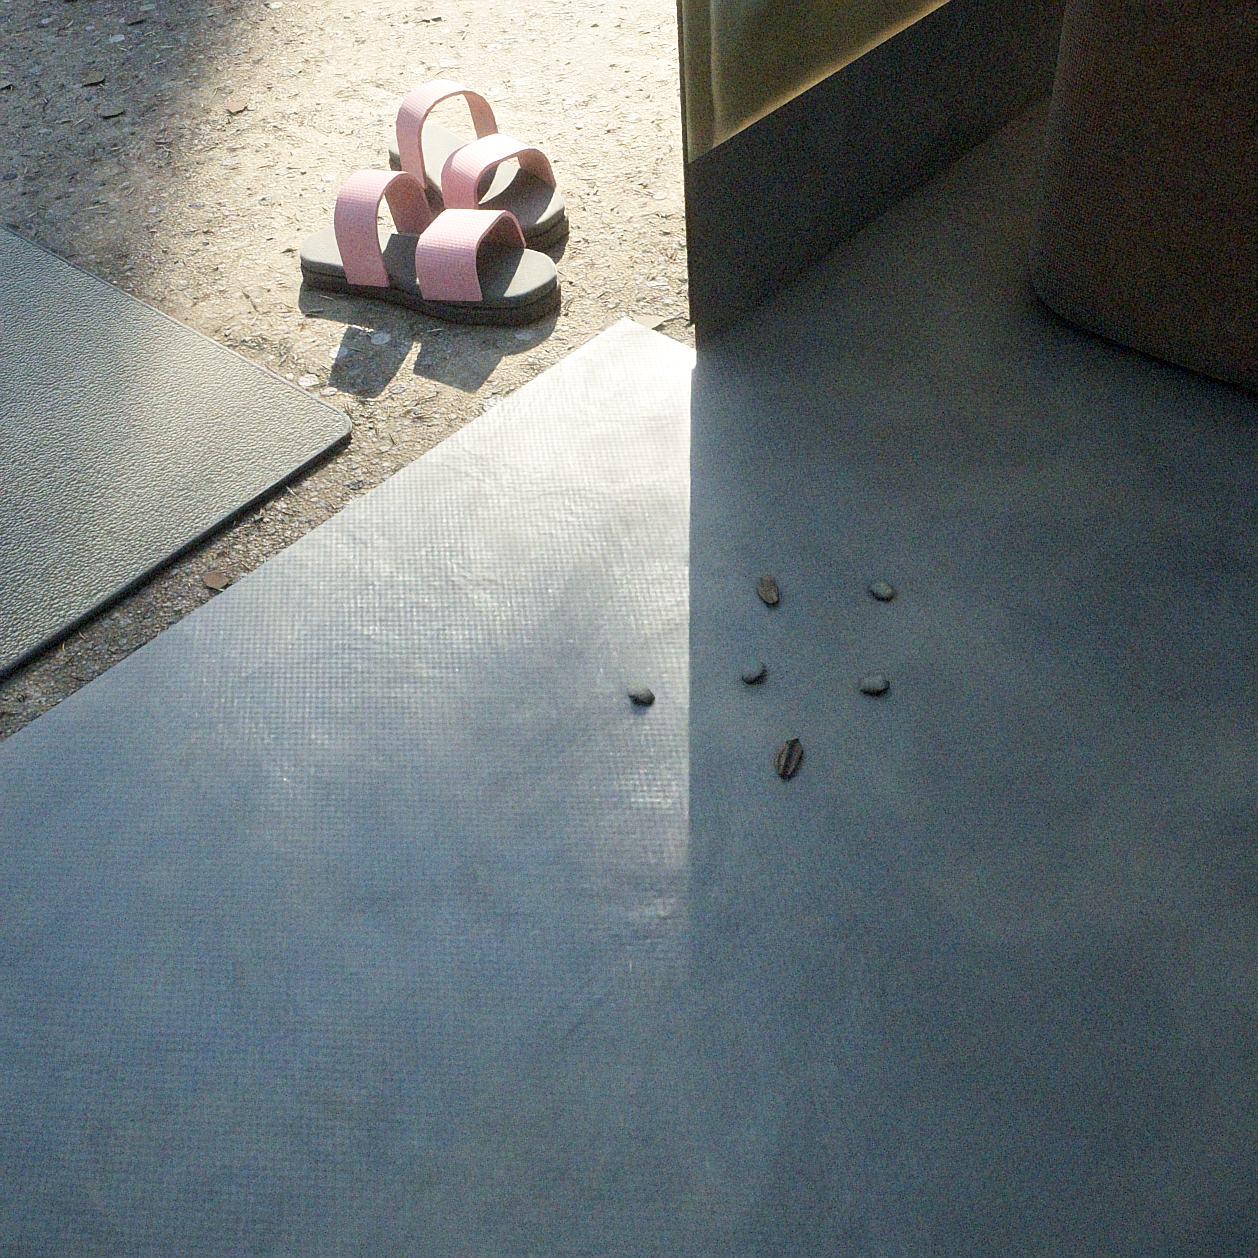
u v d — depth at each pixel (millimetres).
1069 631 674
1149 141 724
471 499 778
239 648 709
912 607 693
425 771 644
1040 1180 493
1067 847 588
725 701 660
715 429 805
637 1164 508
